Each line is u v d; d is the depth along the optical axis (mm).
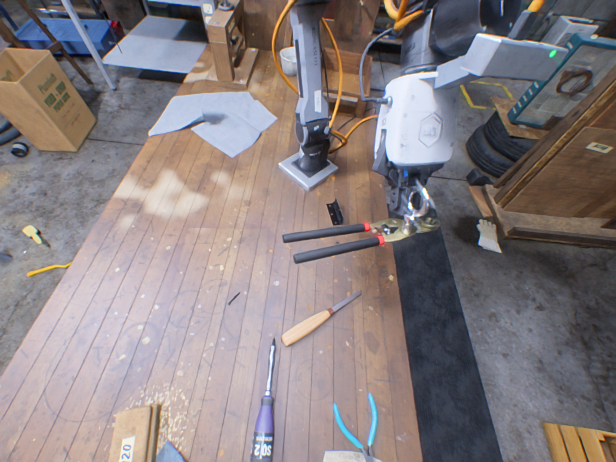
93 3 2852
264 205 676
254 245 609
